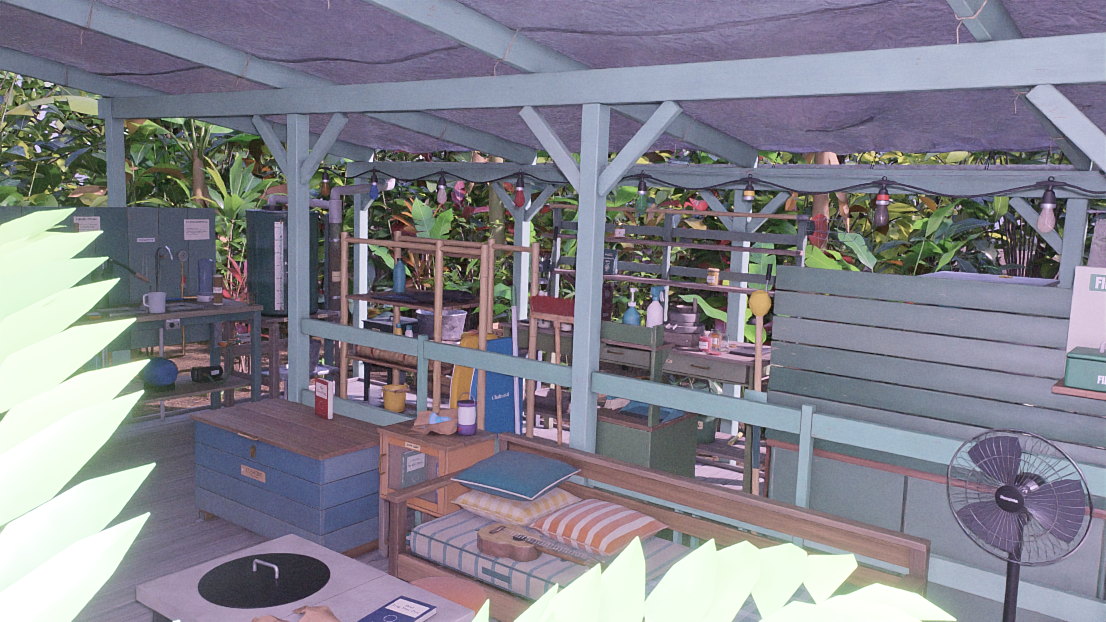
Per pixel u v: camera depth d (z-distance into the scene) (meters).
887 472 3.257
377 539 4.446
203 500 4.722
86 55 5.208
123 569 4.150
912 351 3.149
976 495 3.081
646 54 3.696
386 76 4.660
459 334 6.995
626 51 3.747
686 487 3.564
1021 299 2.929
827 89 3.178
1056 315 2.873
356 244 8.104
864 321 3.242
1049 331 2.888
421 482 3.807
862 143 5.133
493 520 3.776
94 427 0.285
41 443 0.277
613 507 3.637
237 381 6.671
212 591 2.833
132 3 3.990
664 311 6.093
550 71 4.073
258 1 3.637
